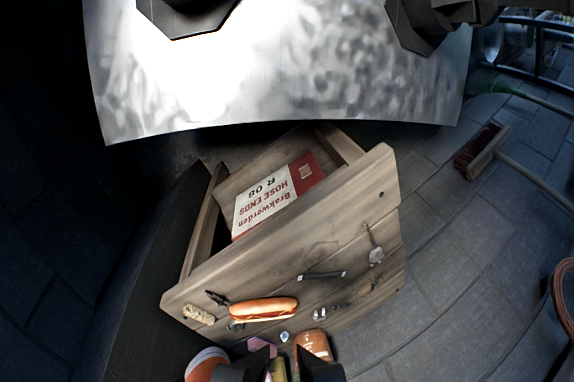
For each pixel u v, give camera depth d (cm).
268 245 29.8
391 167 29.0
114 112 24.3
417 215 65.4
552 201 31.2
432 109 40.0
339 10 27.3
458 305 38.9
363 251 36.6
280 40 27.8
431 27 25.7
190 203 65.6
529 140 48.0
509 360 21.6
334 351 50.1
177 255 48.5
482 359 26.6
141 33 21.0
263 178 69.4
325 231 31.4
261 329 41.7
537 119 48.8
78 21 39.4
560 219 26.7
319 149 69.7
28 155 24.8
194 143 83.0
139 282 32.4
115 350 19.8
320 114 34.9
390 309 50.1
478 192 54.6
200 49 25.2
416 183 74.9
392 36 30.8
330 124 52.1
